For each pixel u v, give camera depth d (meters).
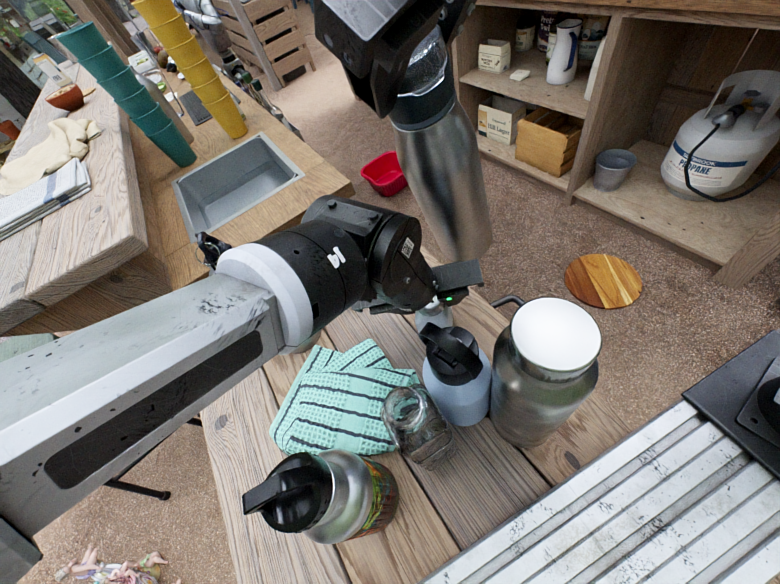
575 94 1.445
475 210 0.317
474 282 0.319
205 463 1.363
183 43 0.821
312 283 0.146
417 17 0.130
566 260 1.512
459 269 0.327
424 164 0.252
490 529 0.330
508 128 1.878
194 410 0.112
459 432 0.390
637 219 1.432
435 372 0.286
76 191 0.658
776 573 0.244
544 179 1.725
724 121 1.121
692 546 0.263
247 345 0.126
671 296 1.297
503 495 0.344
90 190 0.665
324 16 0.116
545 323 0.200
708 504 0.274
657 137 1.691
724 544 0.259
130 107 0.843
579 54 1.601
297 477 0.202
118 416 0.091
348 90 3.304
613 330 1.275
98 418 0.087
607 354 1.229
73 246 0.544
